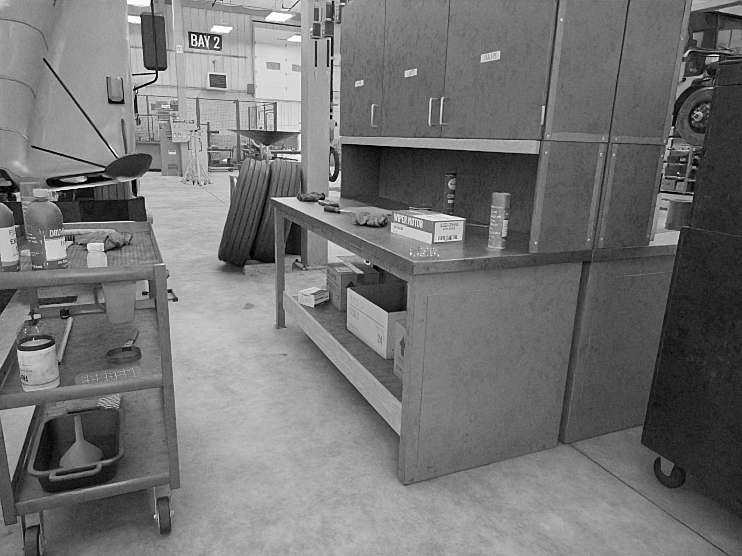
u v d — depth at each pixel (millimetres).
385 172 3597
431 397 1935
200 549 1658
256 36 22111
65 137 3249
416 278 1785
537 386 2142
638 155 2025
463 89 2203
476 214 2692
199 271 5019
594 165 1950
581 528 1806
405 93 2651
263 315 3846
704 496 1995
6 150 2922
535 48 1808
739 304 1687
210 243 6328
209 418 2425
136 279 1476
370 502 1900
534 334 2064
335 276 3339
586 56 1813
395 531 1763
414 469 1993
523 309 2009
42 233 1381
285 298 3491
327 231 2485
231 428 2349
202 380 2798
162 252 5764
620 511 1897
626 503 1941
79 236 2042
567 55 1781
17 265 1394
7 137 2913
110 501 1860
